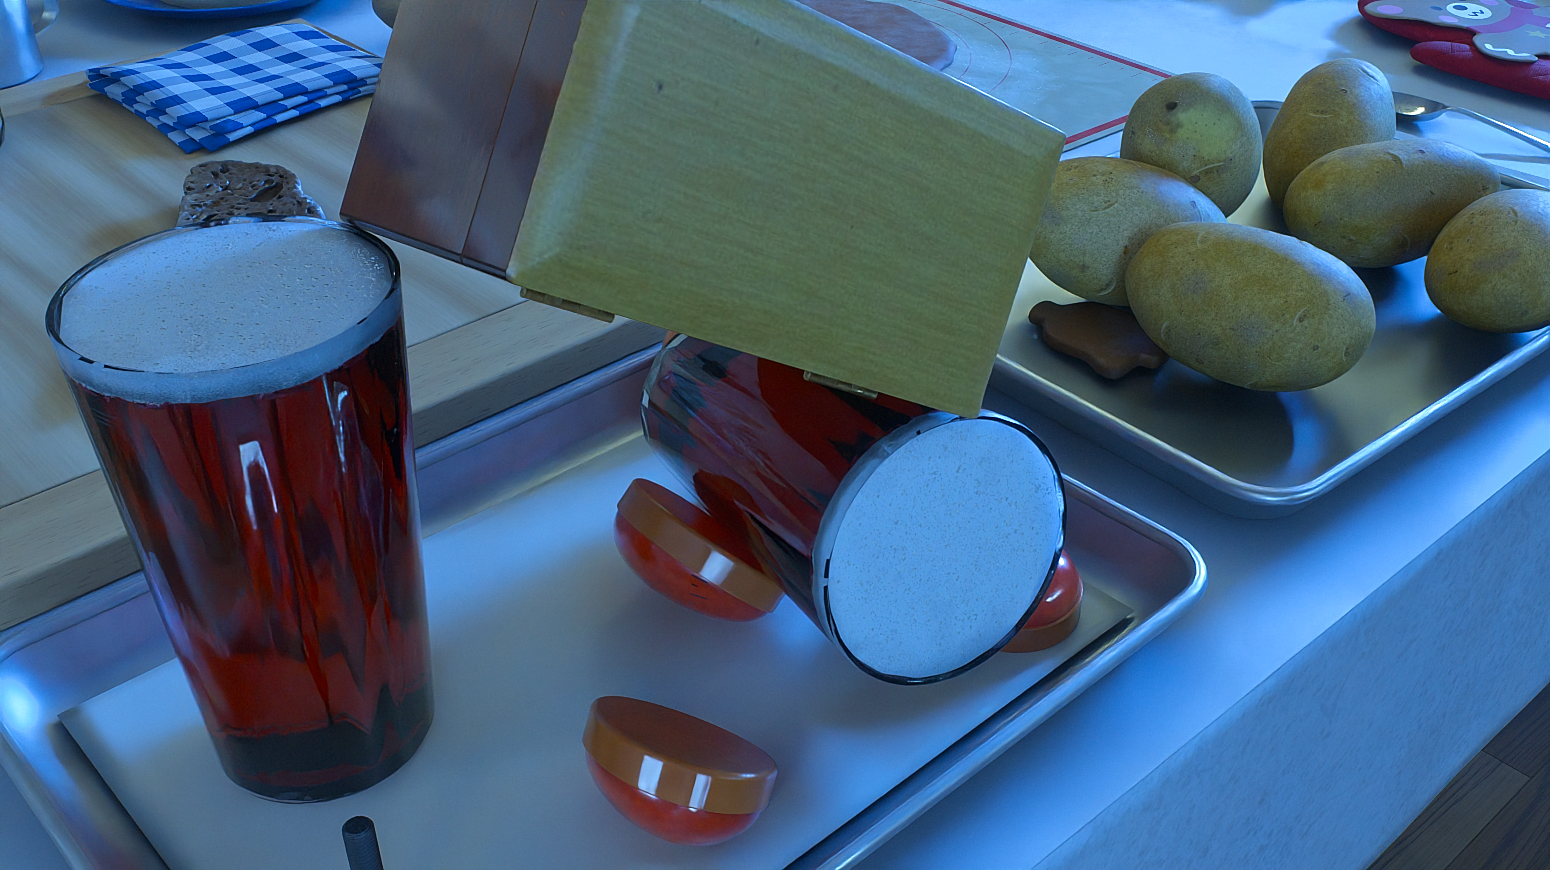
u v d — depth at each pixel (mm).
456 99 363
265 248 395
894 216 379
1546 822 1418
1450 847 1393
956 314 399
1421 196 670
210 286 377
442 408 592
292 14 1036
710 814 393
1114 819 445
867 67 364
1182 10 1039
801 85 353
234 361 347
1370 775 613
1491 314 623
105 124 825
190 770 445
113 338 356
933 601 437
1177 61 955
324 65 864
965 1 1057
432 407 588
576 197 327
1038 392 588
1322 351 588
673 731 419
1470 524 561
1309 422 605
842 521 413
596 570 522
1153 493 567
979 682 475
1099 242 640
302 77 847
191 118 799
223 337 356
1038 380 588
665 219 341
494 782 440
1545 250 614
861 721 461
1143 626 466
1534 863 1377
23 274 678
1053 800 440
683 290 348
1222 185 686
